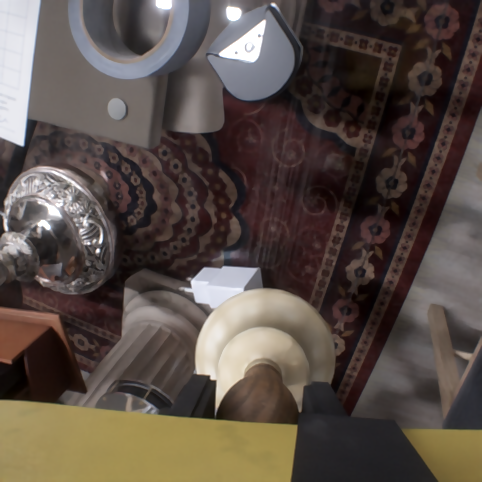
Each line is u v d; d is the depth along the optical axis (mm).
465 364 1223
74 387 587
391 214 1114
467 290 1134
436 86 956
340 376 1371
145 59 329
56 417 53
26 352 504
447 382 882
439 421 1333
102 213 432
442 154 1013
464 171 1014
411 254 1140
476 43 889
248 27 323
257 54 330
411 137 1021
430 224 1091
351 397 1392
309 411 111
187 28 312
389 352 1287
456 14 878
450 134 989
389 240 1144
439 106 972
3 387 482
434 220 1084
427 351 1246
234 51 334
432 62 937
